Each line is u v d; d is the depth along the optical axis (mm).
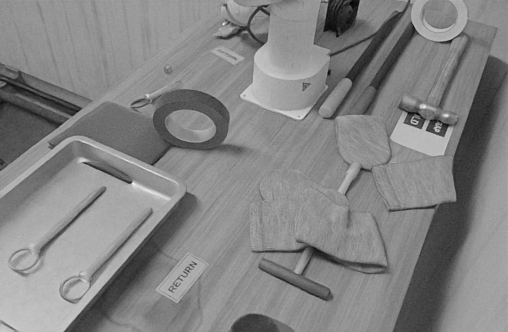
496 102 1258
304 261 659
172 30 1782
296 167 804
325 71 910
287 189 758
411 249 701
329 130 876
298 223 666
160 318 602
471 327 546
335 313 622
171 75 963
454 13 1288
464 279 701
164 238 687
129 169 743
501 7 1226
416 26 1125
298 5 776
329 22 1098
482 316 519
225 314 612
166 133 788
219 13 1150
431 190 764
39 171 717
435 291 936
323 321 614
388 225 730
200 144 805
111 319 597
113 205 718
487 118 1315
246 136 850
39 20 2097
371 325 614
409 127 896
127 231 673
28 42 2233
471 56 1087
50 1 1989
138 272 646
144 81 943
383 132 849
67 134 810
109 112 864
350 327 610
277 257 677
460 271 760
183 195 697
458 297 690
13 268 619
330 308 627
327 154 831
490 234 653
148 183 741
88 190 735
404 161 818
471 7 1259
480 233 727
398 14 1174
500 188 718
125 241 674
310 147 841
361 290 649
